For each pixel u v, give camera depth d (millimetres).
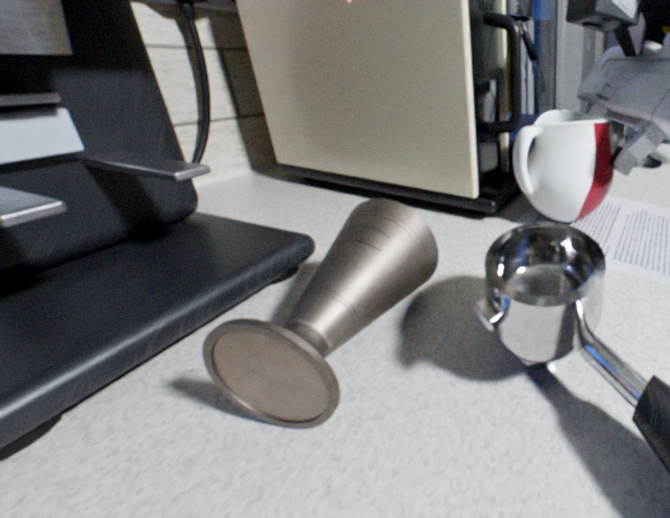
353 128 293
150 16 291
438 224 273
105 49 171
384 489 105
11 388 107
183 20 312
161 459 111
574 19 269
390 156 289
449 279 206
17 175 149
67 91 161
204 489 104
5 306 141
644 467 113
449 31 235
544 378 144
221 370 113
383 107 275
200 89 329
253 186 337
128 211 185
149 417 123
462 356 153
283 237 200
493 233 262
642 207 318
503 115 320
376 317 149
